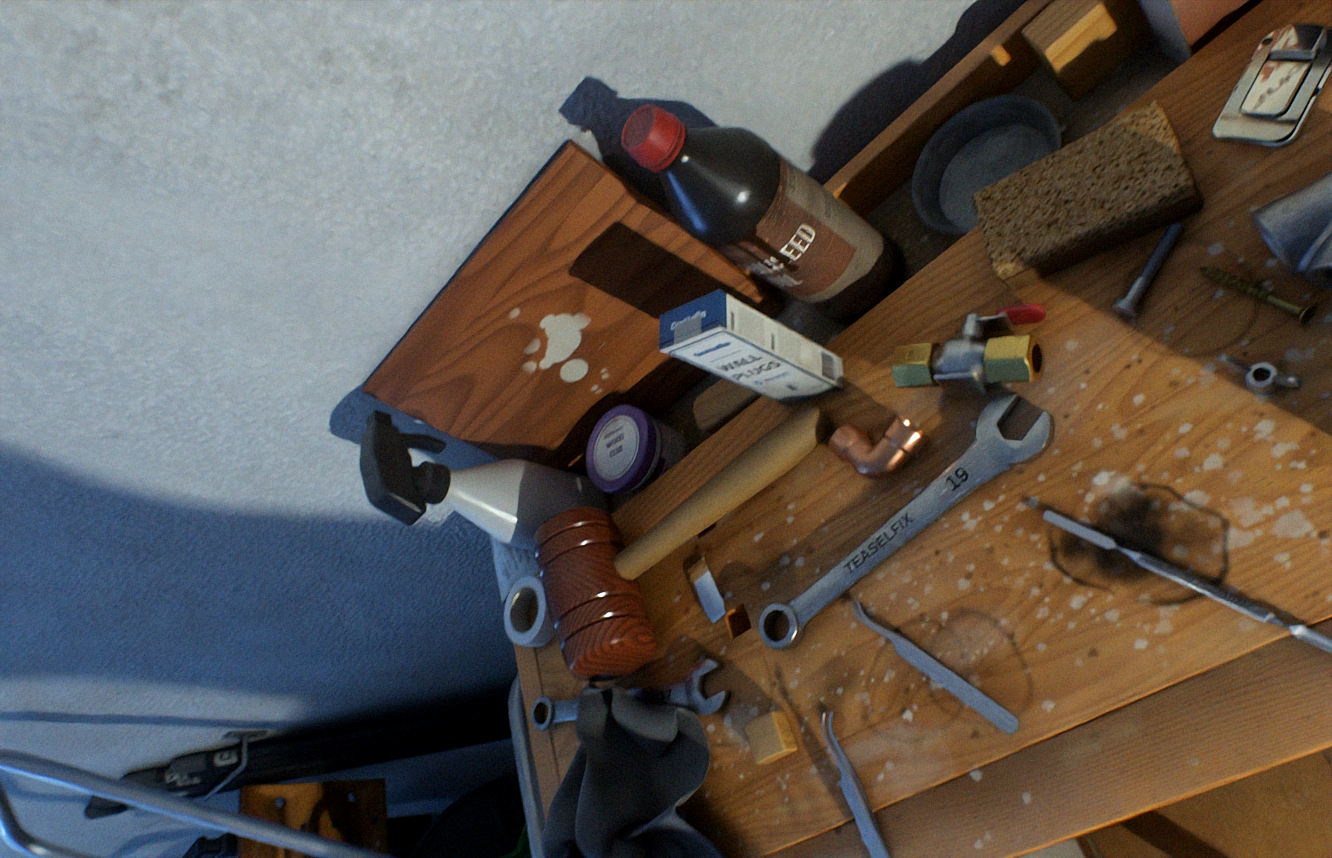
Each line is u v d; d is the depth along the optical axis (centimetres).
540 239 61.2
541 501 70.9
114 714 109.2
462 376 70.0
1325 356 37.7
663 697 59.8
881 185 62.6
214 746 127.5
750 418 61.8
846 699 50.3
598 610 58.8
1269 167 41.3
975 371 47.0
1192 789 37.0
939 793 44.9
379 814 142.6
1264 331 39.7
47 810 130.3
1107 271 45.8
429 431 78.8
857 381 55.8
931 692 46.7
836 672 51.3
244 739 126.0
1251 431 39.0
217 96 47.5
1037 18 51.5
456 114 53.2
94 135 47.4
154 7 43.1
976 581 46.6
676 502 64.9
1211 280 41.9
